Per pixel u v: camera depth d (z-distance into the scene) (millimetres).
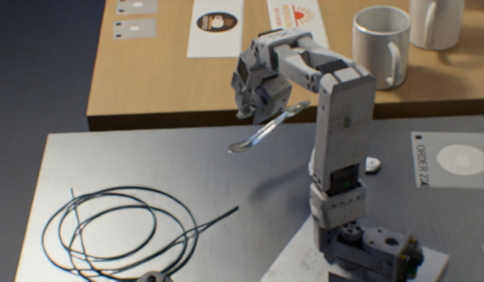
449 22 1450
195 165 1276
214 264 1126
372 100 953
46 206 1221
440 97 1381
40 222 1197
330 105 930
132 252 1147
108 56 1503
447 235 1151
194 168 1271
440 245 1138
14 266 2370
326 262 1096
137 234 1172
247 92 1182
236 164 1275
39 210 1215
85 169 1278
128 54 1506
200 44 1522
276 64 1031
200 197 1224
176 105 1389
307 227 1144
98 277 1116
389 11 1405
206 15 1594
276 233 1165
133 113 1379
